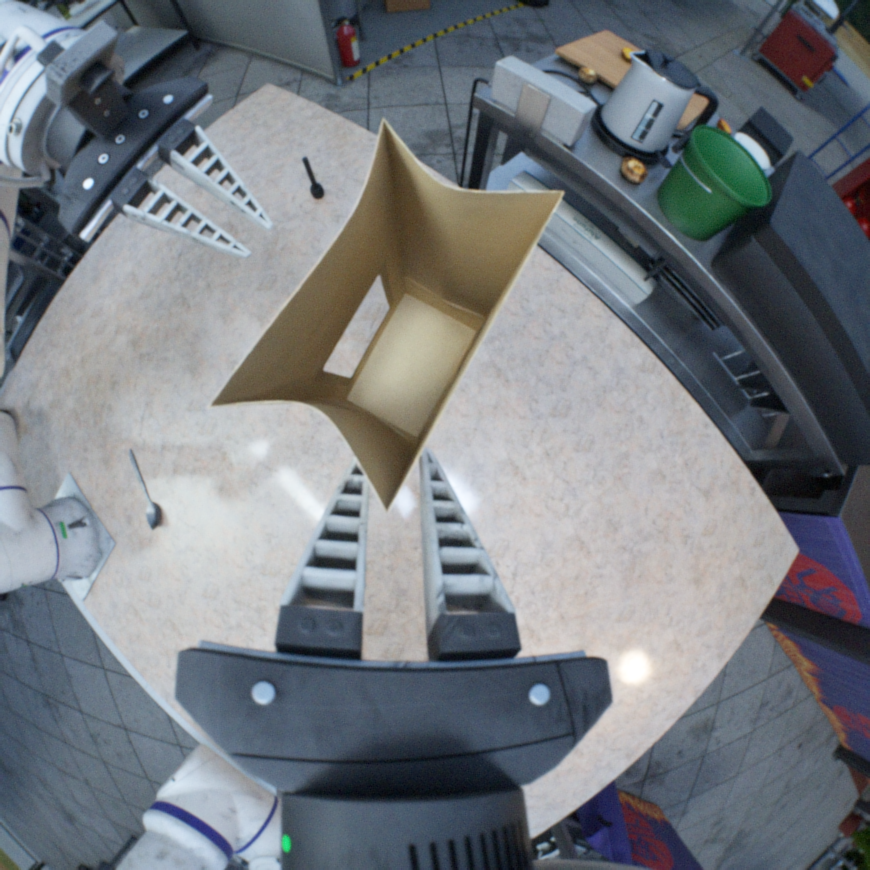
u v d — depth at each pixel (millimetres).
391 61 1588
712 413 946
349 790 64
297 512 685
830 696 1110
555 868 63
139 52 1384
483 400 701
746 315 594
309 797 58
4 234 142
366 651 670
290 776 63
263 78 1580
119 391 696
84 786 1277
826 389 520
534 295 714
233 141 738
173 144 157
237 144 737
